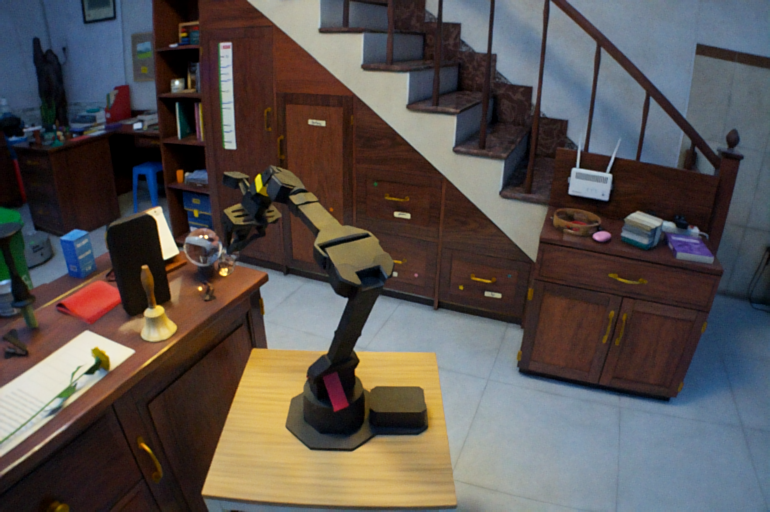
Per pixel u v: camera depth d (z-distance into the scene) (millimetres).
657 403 1942
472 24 2806
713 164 1865
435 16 2860
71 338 900
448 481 849
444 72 2679
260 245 2883
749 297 2819
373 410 947
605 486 1538
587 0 2516
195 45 2496
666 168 1900
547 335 1983
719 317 2613
